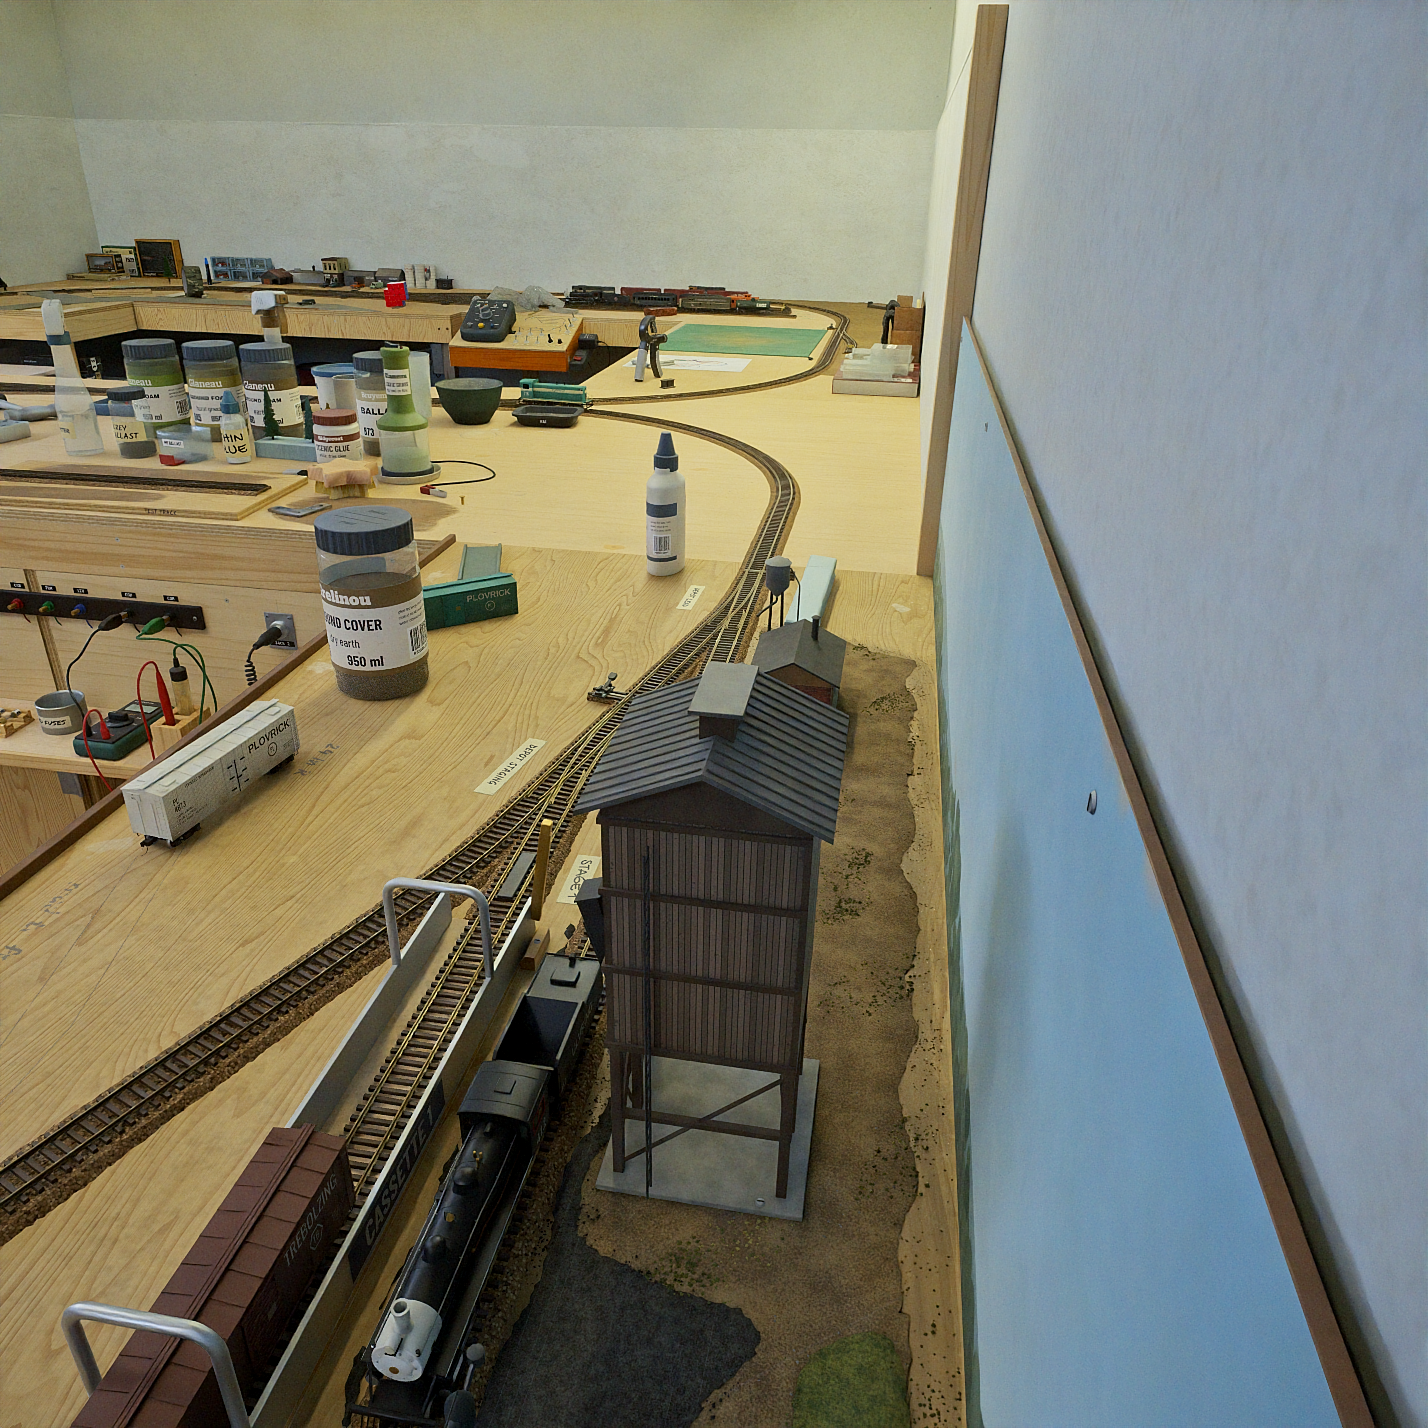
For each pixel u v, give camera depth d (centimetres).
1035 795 39.1
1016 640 48.3
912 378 239.2
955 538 95.1
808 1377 42.8
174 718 143.3
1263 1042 18.7
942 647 98.9
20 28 399.8
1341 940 16.1
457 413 199.5
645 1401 41.9
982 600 65.5
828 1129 54.2
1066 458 45.4
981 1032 47.7
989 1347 37.9
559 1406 41.7
